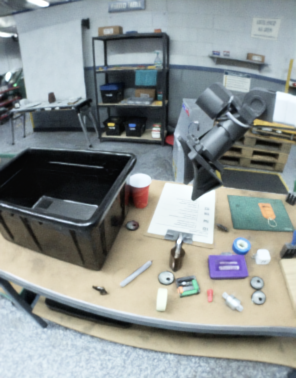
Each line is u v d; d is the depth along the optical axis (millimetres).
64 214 758
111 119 3259
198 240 652
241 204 794
